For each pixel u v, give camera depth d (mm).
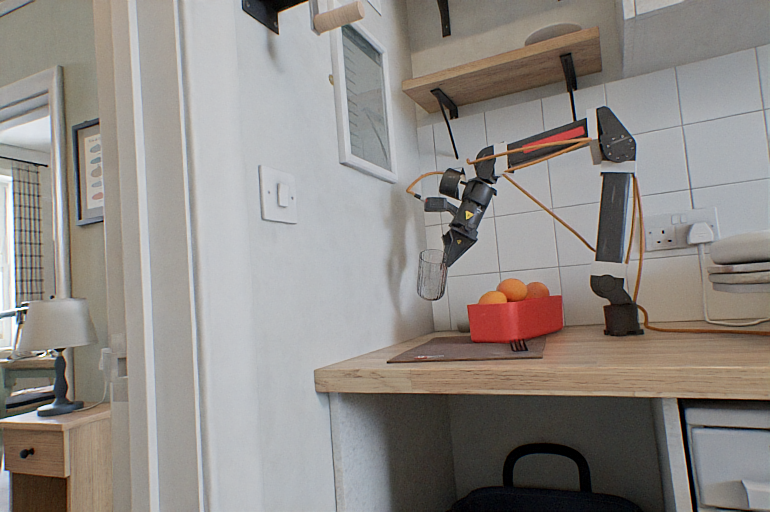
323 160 950
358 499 896
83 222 2039
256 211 754
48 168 6091
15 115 2414
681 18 950
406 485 1082
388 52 1310
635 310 966
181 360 624
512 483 1197
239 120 706
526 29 1327
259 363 724
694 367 612
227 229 671
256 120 779
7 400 3586
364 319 1031
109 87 699
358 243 1042
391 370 783
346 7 733
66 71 2153
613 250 975
